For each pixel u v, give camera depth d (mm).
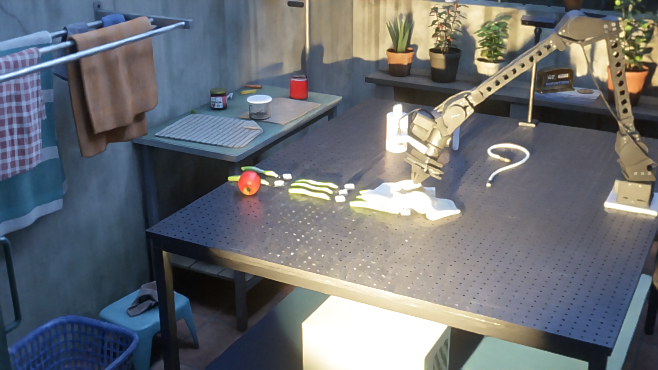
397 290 1938
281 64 3934
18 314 1429
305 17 3986
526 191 2482
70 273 2901
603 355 1744
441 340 2340
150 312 2906
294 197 2444
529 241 2173
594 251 2119
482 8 4174
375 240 2181
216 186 3622
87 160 2879
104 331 2708
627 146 2299
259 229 2244
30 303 2756
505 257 2090
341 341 2335
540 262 2065
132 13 2736
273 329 2747
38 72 2291
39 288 2781
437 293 1925
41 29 2594
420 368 2238
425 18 4333
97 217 2975
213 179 3592
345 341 2328
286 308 2870
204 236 2205
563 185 2524
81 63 2413
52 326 2720
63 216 2822
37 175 2513
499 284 1963
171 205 3355
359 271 2024
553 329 1782
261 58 3767
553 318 1823
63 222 2827
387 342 2288
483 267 2041
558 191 2481
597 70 4014
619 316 1830
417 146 2326
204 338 3114
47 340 2709
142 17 2640
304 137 2938
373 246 2148
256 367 2549
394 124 2758
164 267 2271
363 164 2692
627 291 1931
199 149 2925
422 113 2323
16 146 2262
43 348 2847
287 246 2150
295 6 3670
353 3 4496
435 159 2348
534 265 2050
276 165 2685
